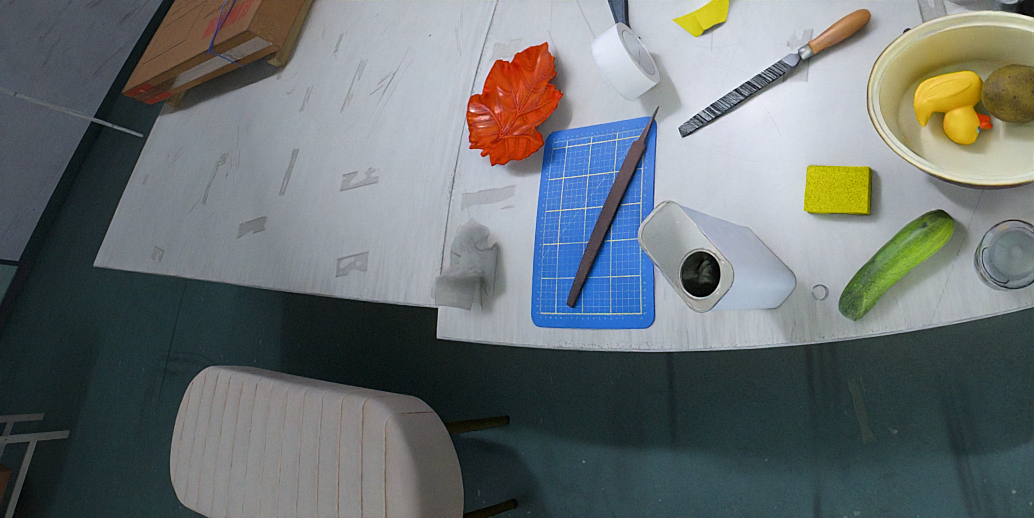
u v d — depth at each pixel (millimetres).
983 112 629
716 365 1071
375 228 577
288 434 520
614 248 565
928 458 941
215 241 540
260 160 654
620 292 535
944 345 1081
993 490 889
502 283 539
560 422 969
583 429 964
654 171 621
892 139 542
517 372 1034
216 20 732
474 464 870
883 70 586
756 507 881
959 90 582
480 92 708
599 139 647
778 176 611
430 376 997
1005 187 573
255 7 719
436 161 642
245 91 775
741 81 684
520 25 775
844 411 1009
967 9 716
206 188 614
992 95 564
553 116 675
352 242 561
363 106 712
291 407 558
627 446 949
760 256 501
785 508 881
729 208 593
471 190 614
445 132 671
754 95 672
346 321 1058
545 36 756
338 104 721
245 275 507
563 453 922
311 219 581
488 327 505
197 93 799
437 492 573
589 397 1013
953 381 1035
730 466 935
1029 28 599
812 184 580
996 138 610
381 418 594
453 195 610
